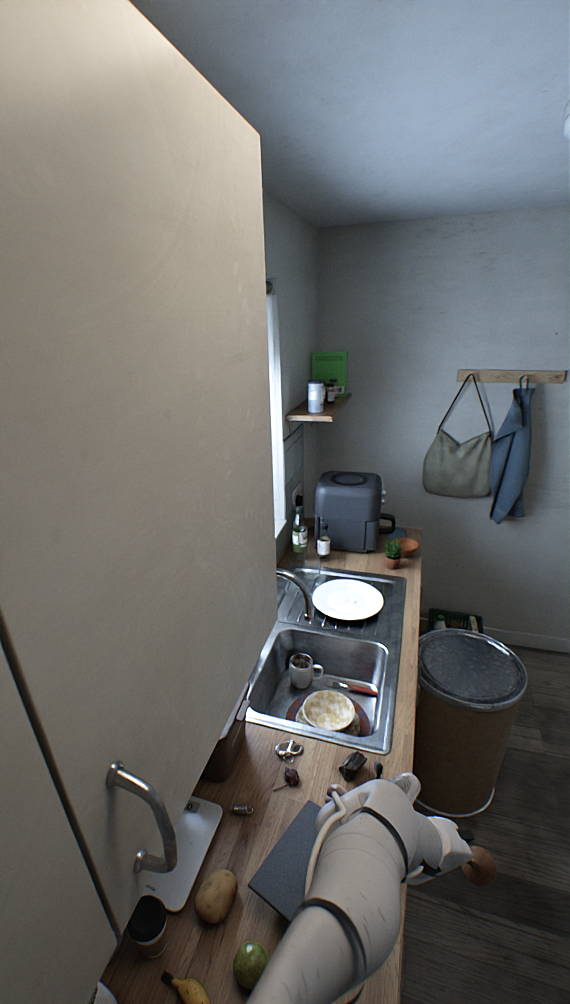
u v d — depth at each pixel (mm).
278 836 922
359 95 823
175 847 368
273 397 1832
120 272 305
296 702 1445
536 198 1683
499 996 1260
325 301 2298
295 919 275
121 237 302
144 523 367
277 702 1475
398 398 2364
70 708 298
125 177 298
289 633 1567
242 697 1064
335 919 274
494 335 2091
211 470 481
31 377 243
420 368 2267
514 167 1293
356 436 2524
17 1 206
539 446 2209
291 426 1986
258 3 556
